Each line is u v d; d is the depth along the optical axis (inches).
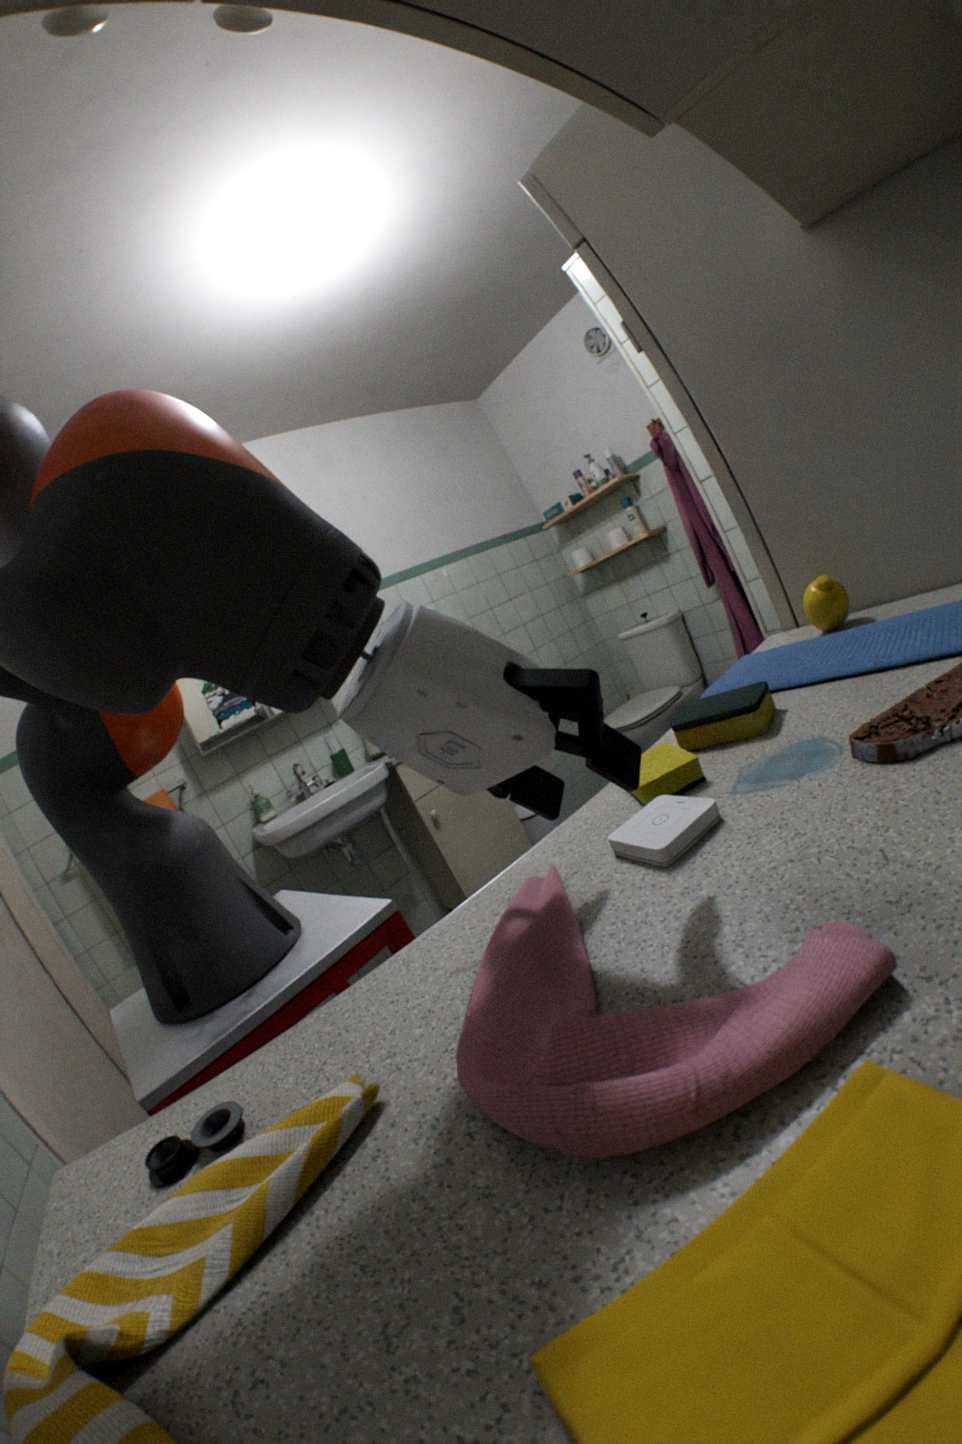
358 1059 11.06
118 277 37.41
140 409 7.73
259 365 67.66
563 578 121.93
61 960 59.12
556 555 121.94
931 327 14.71
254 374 69.21
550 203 24.78
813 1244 3.11
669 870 12.96
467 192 48.37
